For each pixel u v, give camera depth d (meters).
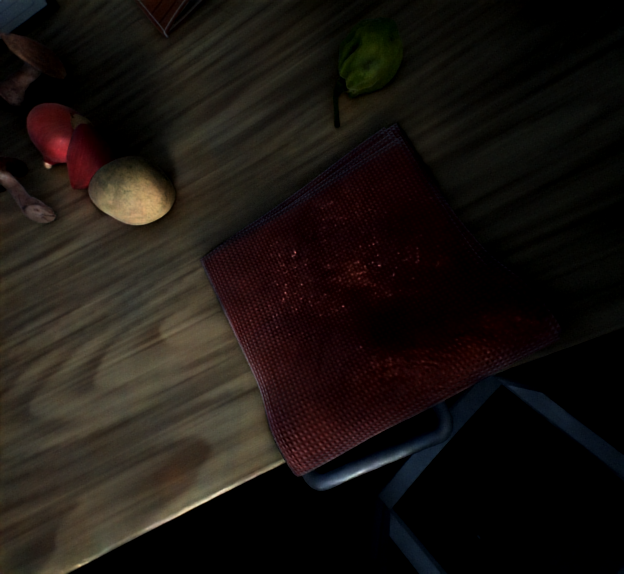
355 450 0.985
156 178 0.246
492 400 0.930
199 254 0.261
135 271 0.272
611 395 0.403
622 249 0.195
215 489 0.221
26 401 0.269
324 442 0.196
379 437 0.976
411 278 0.211
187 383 0.241
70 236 0.294
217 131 0.281
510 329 0.178
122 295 0.270
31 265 0.297
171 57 0.307
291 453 0.200
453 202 0.221
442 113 0.236
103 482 0.241
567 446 0.878
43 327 0.280
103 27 0.332
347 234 0.227
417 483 0.934
